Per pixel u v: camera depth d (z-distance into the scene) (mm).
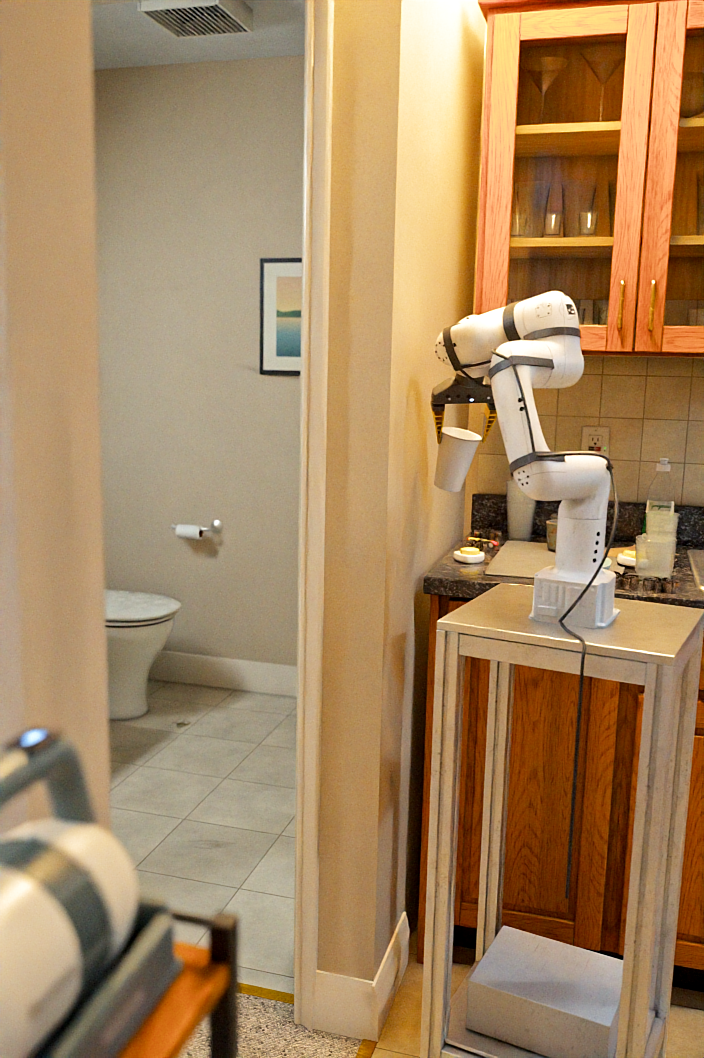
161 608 3607
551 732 2049
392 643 1911
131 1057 591
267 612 3962
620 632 1572
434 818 1681
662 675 1462
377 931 1964
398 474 1858
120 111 3785
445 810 1668
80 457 780
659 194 2077
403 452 1885
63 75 721
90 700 822
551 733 2049
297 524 3861
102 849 625
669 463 2463
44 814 767
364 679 1858
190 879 2563
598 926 2088
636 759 2005
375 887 1925
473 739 2107
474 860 2147
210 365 3854
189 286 3824
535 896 2120
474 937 2280
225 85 3650
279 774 3223
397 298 1752
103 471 4068
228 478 3912
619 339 2148
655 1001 1853
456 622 1611
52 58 707
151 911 660
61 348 744
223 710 3797
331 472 1808
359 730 1878
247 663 4018
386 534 1799
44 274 716
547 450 1558
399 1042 1967
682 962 2049
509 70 2121
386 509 1789
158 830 2825
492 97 2140
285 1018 2032
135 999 605
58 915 561
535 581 1646
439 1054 1748
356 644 1850
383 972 2009
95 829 645
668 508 2385
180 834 2804
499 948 1867
